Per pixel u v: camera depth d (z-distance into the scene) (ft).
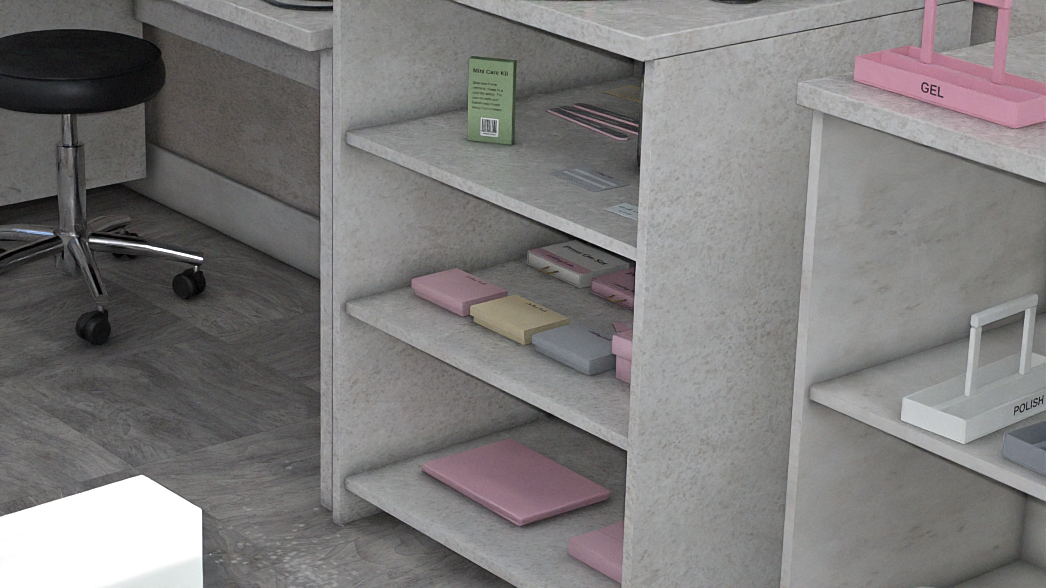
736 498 11.076
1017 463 9.623
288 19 11.940
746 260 10.676
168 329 14.999
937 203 10.506
